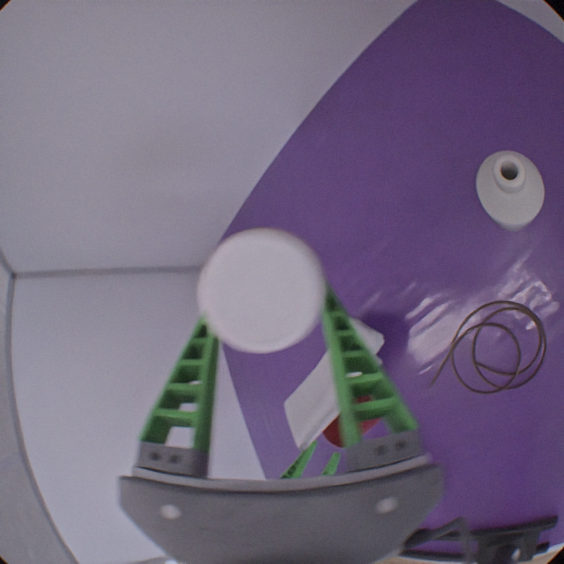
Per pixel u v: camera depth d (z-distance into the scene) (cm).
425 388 34.0
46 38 11.8
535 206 13.7
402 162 35.4
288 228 60.6
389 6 24.0
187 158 53.9
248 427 84.2
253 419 80.5
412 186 34.7
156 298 90.5
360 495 6.1
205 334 14.3
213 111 44.2
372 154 39.9
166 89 35.1
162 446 8.2
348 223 46.1
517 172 13.2
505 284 24.1
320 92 46.2
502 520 15.0
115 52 23.0
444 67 24.2
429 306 34.0
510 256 23.2
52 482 36.2
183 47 28.1
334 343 12.3
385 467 7.7
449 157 28.7
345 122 43.7
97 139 37.8
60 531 26.1
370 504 5.8
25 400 44.3
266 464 75.9
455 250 30.1
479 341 27.2
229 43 30.2
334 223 48.9
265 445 75.3
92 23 15.1
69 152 36.3
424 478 6.1
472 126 24.2
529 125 16.5
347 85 41.4
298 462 41.5
